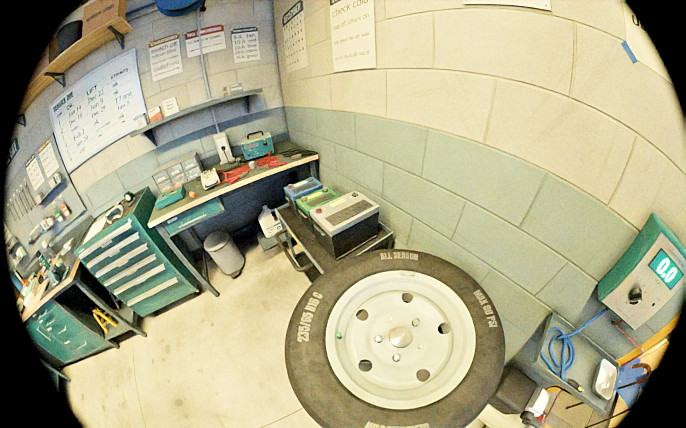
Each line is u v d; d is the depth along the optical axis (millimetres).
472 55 353
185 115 1027
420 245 865
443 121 532
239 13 828
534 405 261
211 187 1010
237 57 1041
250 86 1236
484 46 313
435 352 444
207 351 921
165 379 637
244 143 1214
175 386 627
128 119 712
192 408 544
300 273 1532
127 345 705
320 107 1057
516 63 276
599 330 203
